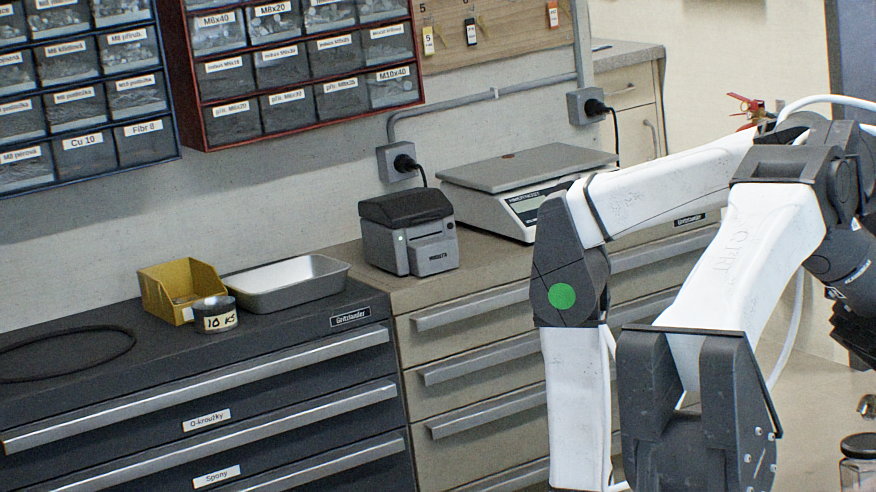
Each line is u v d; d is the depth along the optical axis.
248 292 2.925
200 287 3.087
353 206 3.356
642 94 5.325
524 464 3.178
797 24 4.720
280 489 2.888
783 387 4.787
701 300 1.167
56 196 3.053
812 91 4.733
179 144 2.994
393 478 3.037
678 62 5.253
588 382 1.587
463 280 3.042
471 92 3.446
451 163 3.451
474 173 3.308
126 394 2.762
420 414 3.043
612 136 5.295
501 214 3.181
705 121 5.204
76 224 3.081
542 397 3.128
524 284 3.088
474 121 3.461
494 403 3.100
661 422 1.155
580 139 3.599
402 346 3.000
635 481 1.171
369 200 3.111
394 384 2.966
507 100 3.492
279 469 2.919
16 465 2.684
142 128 2.956
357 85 3.149
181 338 2.866
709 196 1.505
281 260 3.284
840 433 4.415
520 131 3.521
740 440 1.118
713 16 5.043
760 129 1.518
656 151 5.335
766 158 1.282
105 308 3.113
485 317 3.077
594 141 3.618
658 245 3.224
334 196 3.332
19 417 2.675
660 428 1.154
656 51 5.275
